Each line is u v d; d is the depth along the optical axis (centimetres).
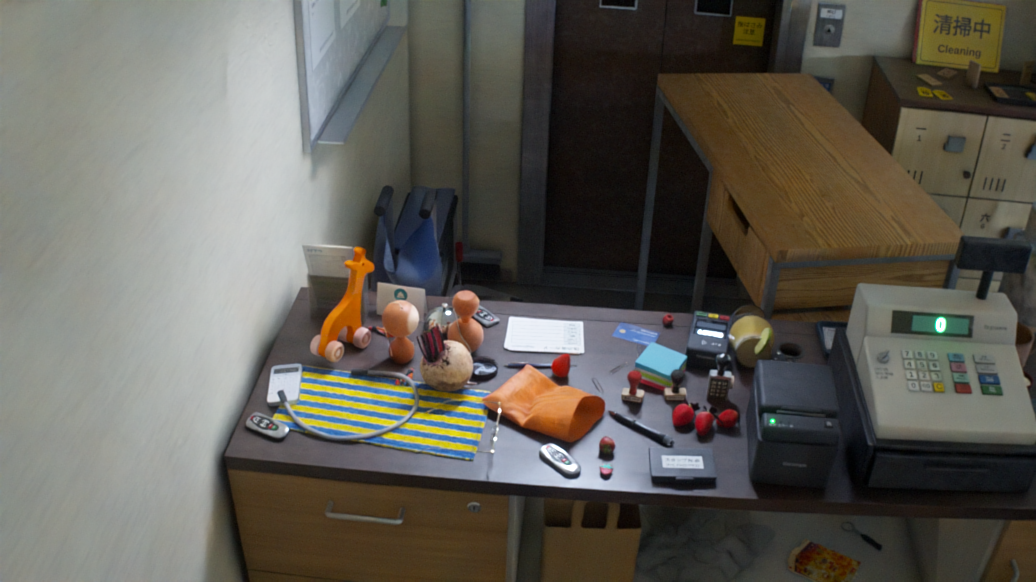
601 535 199.3
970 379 176.1
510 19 341.2
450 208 296.4
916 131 307.1
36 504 114.7
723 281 398.6
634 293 390.8
